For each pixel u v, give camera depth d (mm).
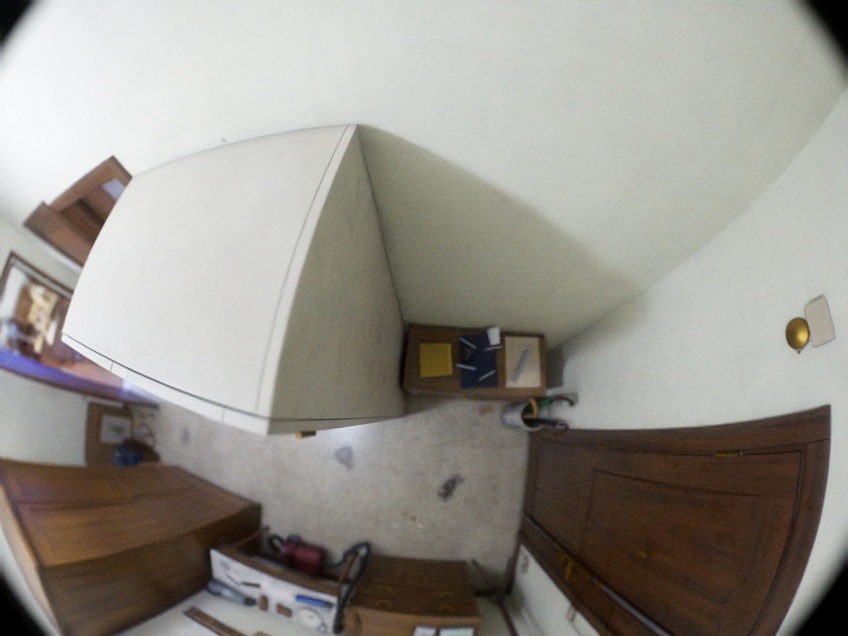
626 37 212
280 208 382
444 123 462
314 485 1999
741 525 238
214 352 300
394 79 378
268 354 299
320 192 390
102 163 409
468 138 489
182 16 172
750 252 401
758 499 224
